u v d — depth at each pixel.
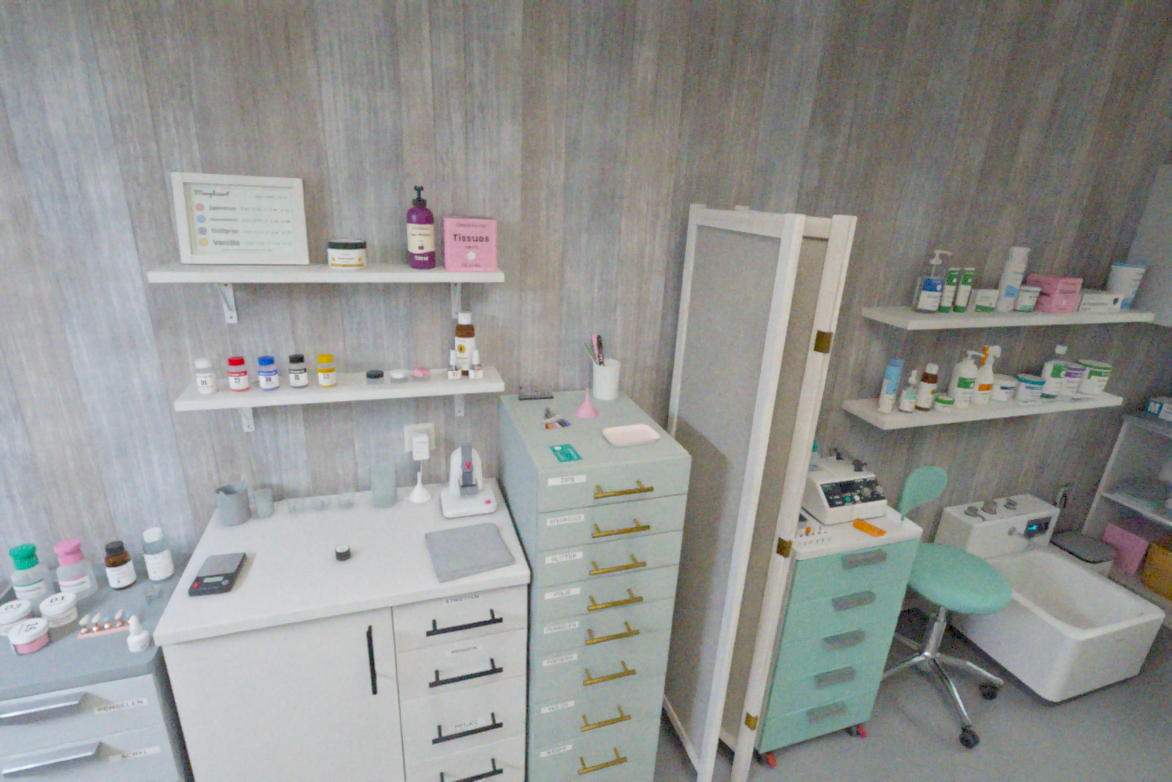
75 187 1.197
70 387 1.311
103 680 1.101
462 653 1.352
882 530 1.706
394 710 1.344
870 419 1.967
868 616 1.776
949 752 1.947
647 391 1.807
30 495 1.357
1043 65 1.879
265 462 1.505
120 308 1.292
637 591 1.411
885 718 2.062
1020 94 1.888
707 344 1.513
